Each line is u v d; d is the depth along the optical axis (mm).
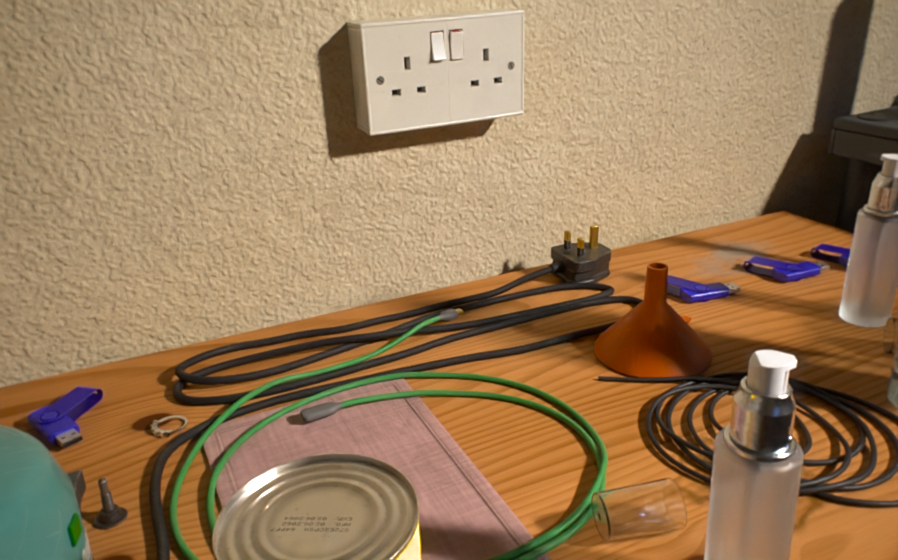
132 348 658
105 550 436
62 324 628
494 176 748
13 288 604
